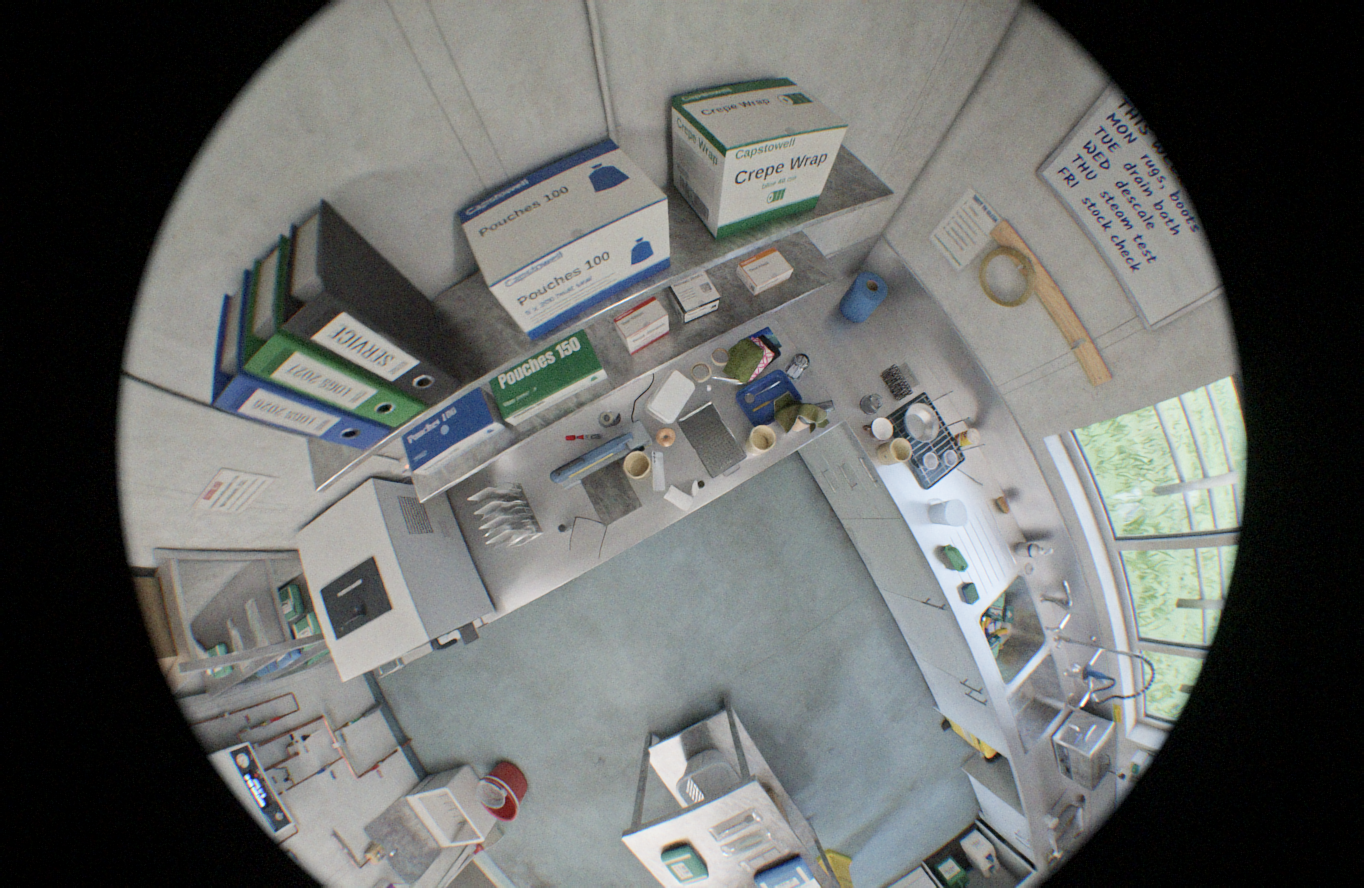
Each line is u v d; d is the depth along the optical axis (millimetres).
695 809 1134
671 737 1810
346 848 872
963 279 1145
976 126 736
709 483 1430
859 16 402
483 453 888
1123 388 706
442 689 2010
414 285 568
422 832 1418
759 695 2032
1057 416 1006
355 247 376
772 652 2094
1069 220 649
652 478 1369
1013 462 1289
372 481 990
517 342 584
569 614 2148
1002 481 1391
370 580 910
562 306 552
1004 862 1244
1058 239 717
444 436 826
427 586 1012
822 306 1610
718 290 990
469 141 400
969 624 1285
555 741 1955
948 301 1268
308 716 1298
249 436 536
